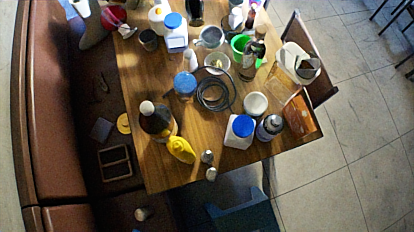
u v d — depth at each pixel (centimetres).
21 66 78.0
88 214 92.1
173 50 94.8
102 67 125.7
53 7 110.4
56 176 78.7
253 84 92.7
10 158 65.9
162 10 89.6
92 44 126.4
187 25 100.6
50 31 102.8
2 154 62.4
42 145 75.7
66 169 87.7
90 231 87.9
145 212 94.9
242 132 70.3
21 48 79.8
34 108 76.7
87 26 116.6
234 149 85.9
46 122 82.8
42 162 72.6
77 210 84.7
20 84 75.3
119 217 104.3
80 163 102.0
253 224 101.0
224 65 94.3
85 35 121.7
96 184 108.5
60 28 116.0
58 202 79.1
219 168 84.1
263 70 94.3
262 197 110.6
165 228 103.1
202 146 86.3
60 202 80.6
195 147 86.3
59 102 98.2
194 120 89.0
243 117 71.6
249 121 71.2
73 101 121.6
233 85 91.7
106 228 102.7
